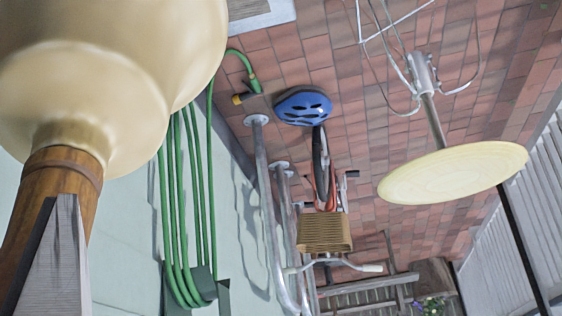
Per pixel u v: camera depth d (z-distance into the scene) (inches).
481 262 178.17
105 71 4.66
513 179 126.96
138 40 5.05
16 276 2.50
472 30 79.10
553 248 112.53
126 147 5.10
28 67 4.53
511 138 118.12
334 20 72.73
